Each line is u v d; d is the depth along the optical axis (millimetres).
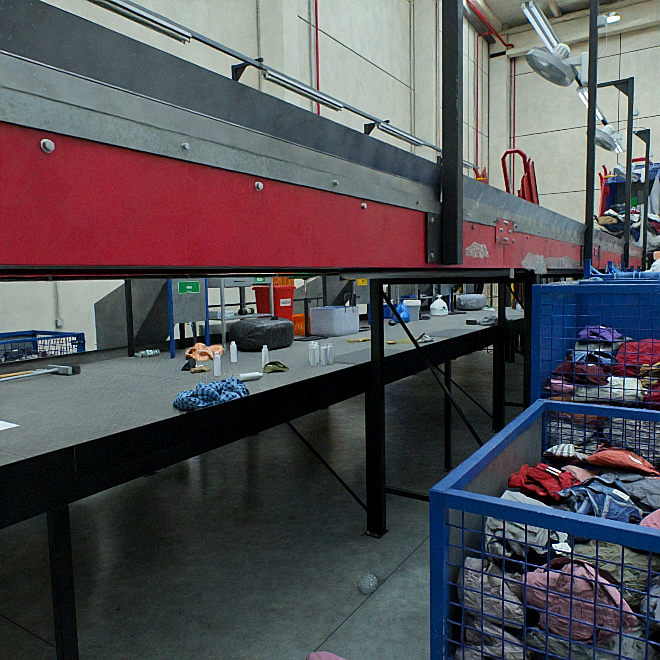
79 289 6524
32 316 6070
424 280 3615
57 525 1987
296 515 4344
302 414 3226
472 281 3446
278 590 3308
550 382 2526
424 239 1872
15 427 2678
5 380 3842
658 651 1520
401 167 1669
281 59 8798
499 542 1444
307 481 5062
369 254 1559
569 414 2557
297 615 3059
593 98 4396
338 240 1421
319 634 2893
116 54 837
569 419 2549
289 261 1252
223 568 3572
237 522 4241
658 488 1786
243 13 8692
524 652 1342
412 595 3228
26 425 2711
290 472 5305
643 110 16886
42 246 777
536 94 18467
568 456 2131
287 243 1244
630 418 2214
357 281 7599
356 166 1469
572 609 1312
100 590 3347
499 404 6463
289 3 8845
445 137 1931
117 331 5327
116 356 4995
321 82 10540
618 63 17127
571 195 18171
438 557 1434
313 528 4114
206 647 2809
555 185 18404
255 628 2953
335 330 6392
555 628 1335
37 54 750
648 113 16824
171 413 2895
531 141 18683
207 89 994
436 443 6121
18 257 750
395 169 1645
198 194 1017
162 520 4304
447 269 3064
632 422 2399
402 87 13406
